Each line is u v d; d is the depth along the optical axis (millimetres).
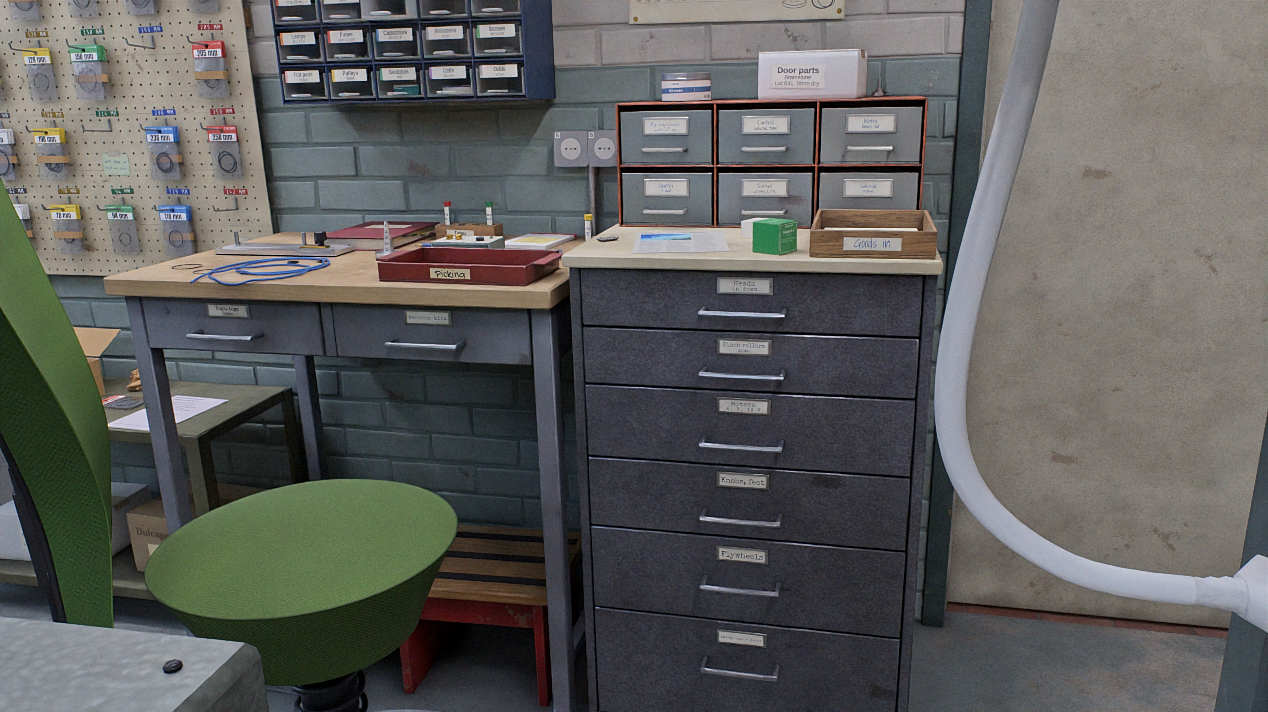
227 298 1570
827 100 1542
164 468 1740
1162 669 1882
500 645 2015
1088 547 2021
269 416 2308
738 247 1441
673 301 1414
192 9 2021
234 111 2066
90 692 290
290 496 1278
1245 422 1876
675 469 1492
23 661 307
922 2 1717
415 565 1170
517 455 2184
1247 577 221
